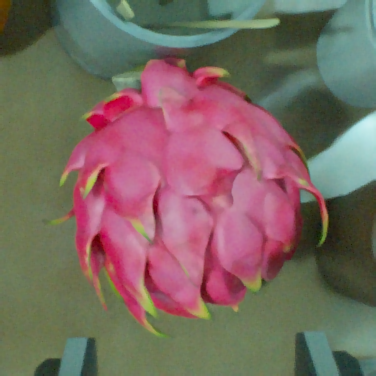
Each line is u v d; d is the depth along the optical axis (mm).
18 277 403
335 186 444
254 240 323
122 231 325
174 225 317
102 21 335
